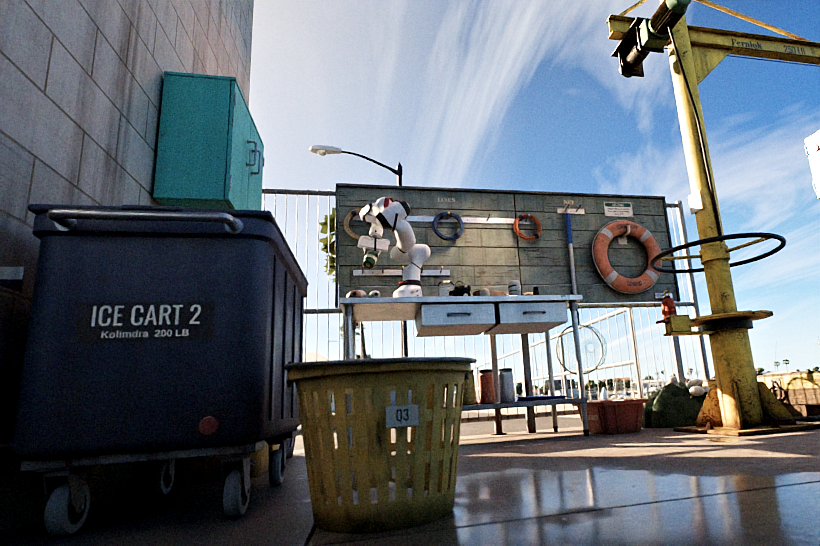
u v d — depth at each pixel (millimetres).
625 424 2944
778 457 1638
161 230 1222
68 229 1170
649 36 2889
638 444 2299
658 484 1312
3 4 1249
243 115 2390
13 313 1269
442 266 3459
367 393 1397
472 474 1702
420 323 2913
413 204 3619
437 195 3680
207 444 1166
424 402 1059
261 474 2043
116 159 1795
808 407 2936
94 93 1657
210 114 2190
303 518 1176
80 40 1581
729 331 2688
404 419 1027
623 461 1780
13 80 1281
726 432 2429
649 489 1254
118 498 1671
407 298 2805
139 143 1975
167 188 2075
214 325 1211
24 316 1309
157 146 2142
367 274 3412
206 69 2798
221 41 3089
